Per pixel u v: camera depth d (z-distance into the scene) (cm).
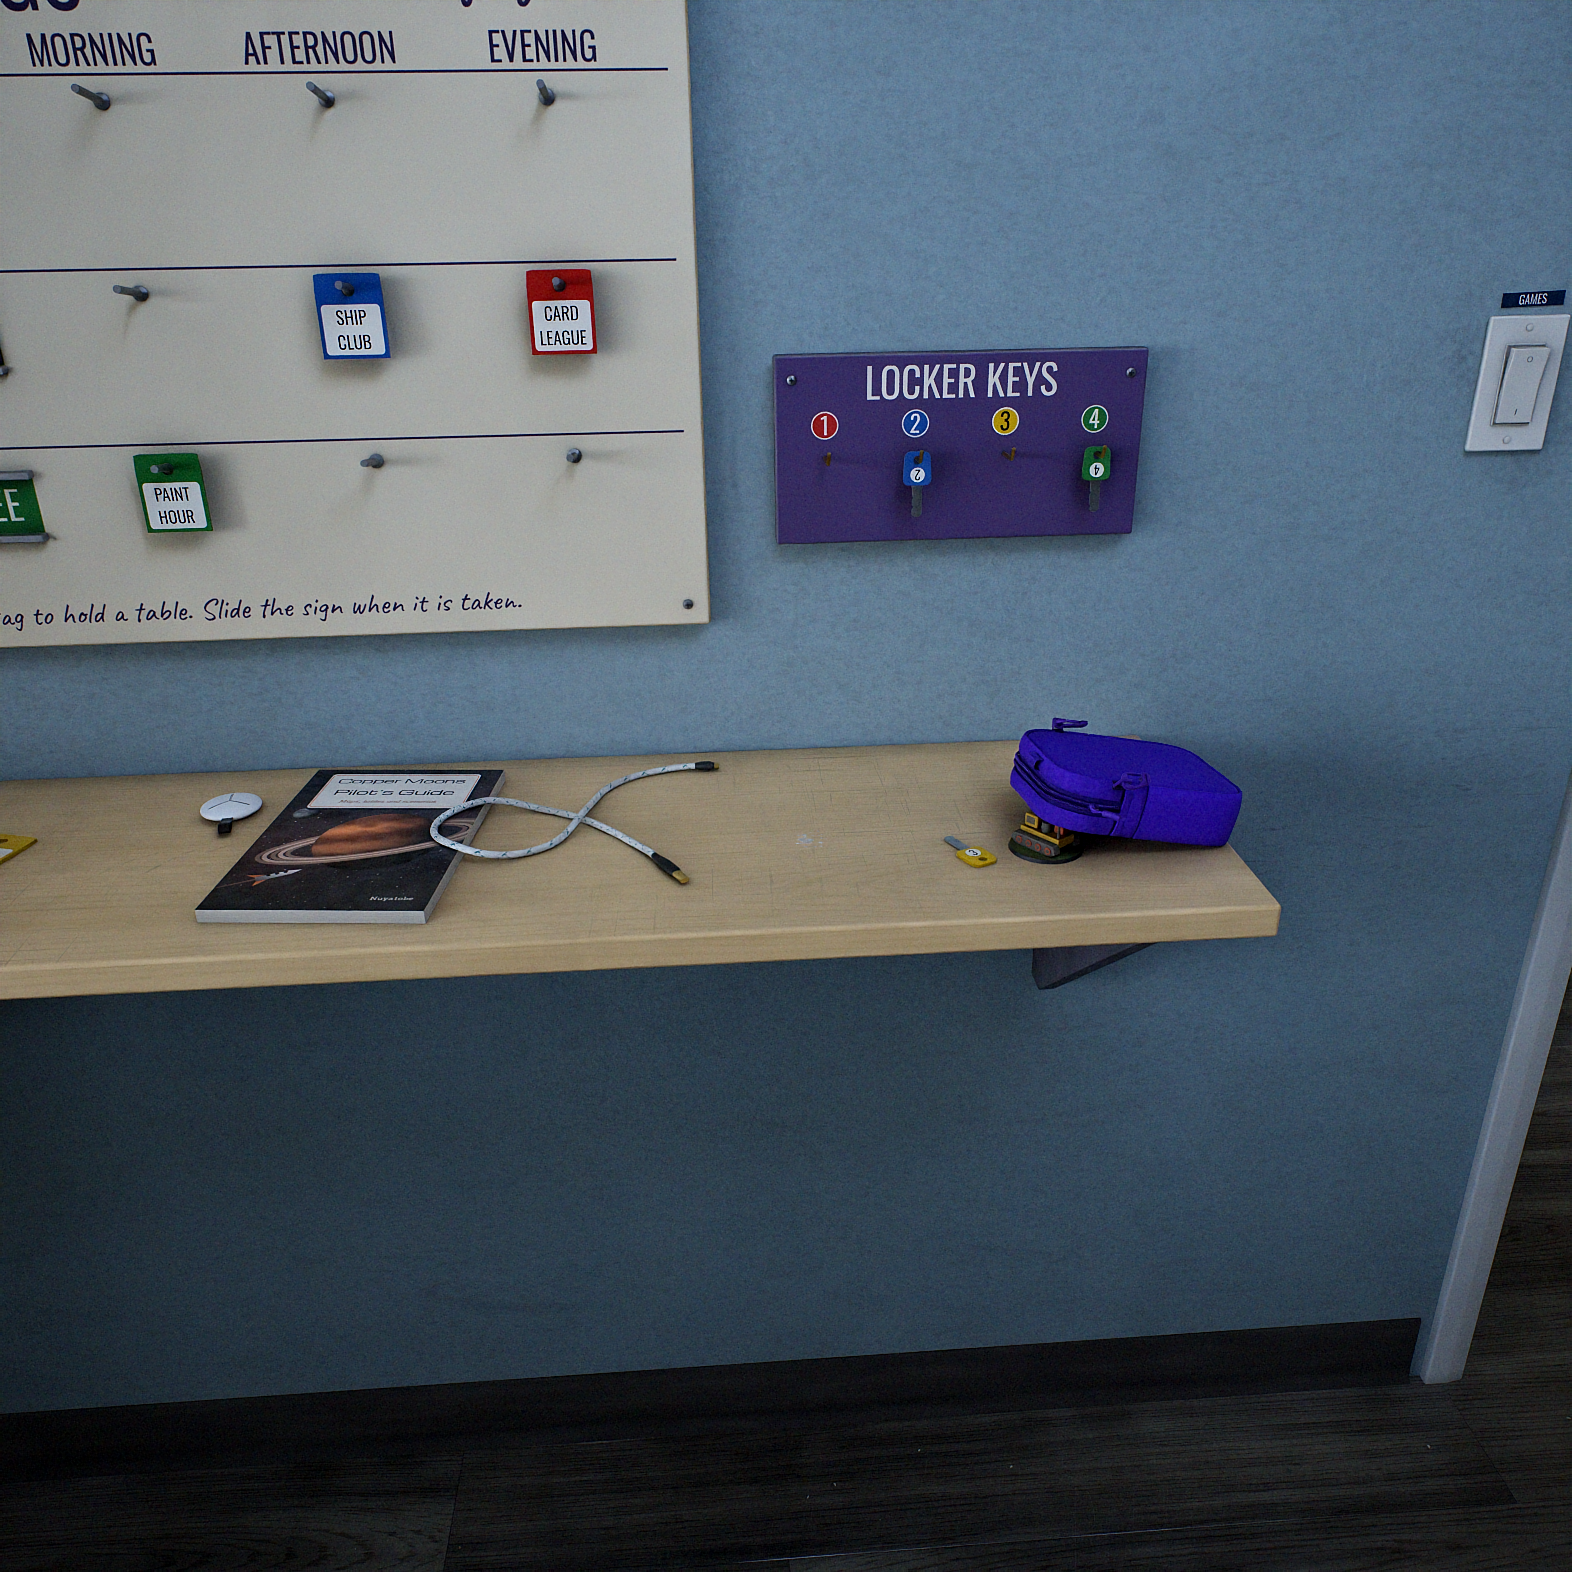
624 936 94.8
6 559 112.2
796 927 95.6
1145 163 108.0
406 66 99.5
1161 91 105.9
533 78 100.4
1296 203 110.1
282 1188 143.7
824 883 101.5
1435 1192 155.9
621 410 110.8
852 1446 159.9
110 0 96.5
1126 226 109.9
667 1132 144.3
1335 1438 160.0
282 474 111.0
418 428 110.3
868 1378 161.0
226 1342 152.0
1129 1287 158.6
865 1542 148.5
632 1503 153.4
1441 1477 155.0
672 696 123.8
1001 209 108.6
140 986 93.4
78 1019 133.3
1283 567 123.0
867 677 124.5
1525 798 134.9
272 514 112.3
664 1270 152.3
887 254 109.4
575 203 104.2
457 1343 154.5
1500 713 130.8
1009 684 125.8
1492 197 111.0
